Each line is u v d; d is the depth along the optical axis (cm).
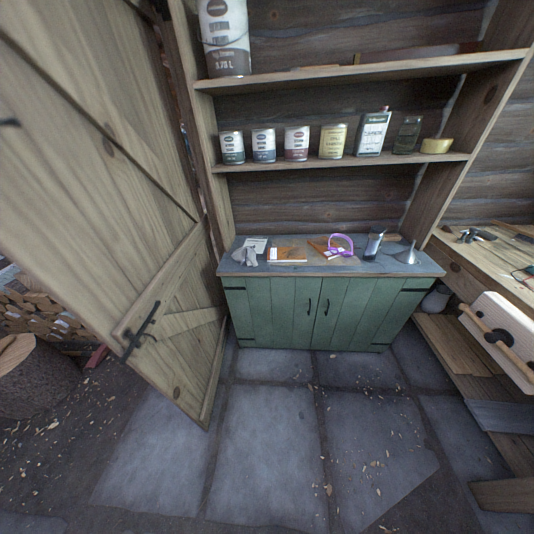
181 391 82.1
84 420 120.2
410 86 79.2
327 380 130.4
